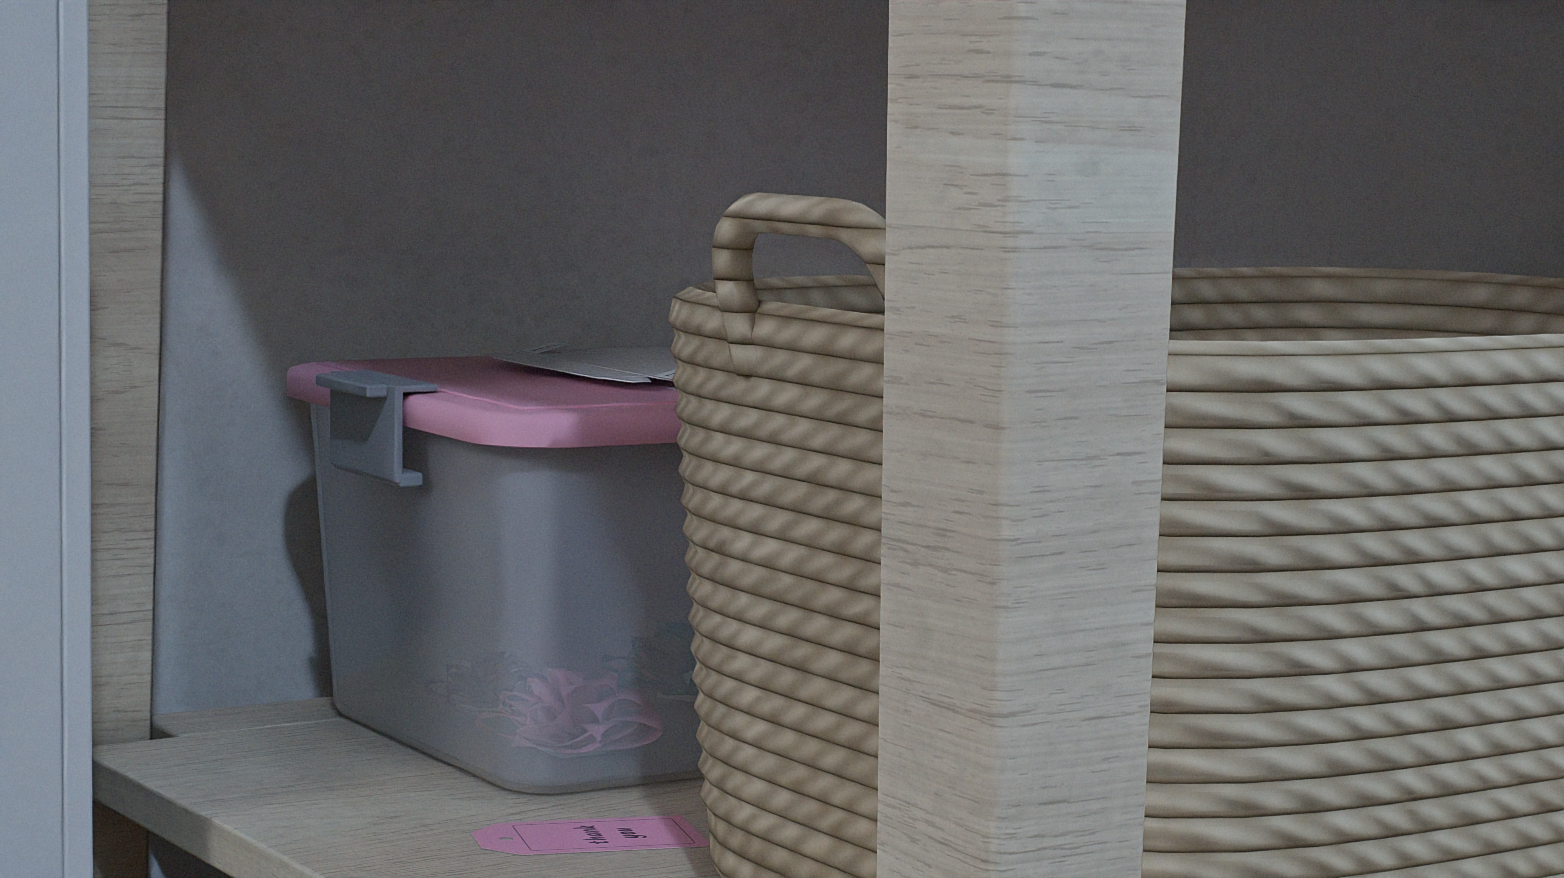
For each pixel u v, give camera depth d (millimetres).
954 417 776
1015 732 772
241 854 1193
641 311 1600
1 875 1153
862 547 994
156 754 1330
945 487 781
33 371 1139
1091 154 765
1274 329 1306
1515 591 967
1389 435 928
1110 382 777
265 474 1490
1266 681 925
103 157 1323
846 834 1022
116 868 1370
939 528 784
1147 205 777
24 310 1134
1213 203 1815
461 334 1542
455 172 1530
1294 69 1840
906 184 789
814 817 1039
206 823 1221
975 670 774
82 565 1158
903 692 800
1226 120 1814
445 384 1320
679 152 1603
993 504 764
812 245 1657
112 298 1333
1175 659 918
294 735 1374
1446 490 942
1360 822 949
